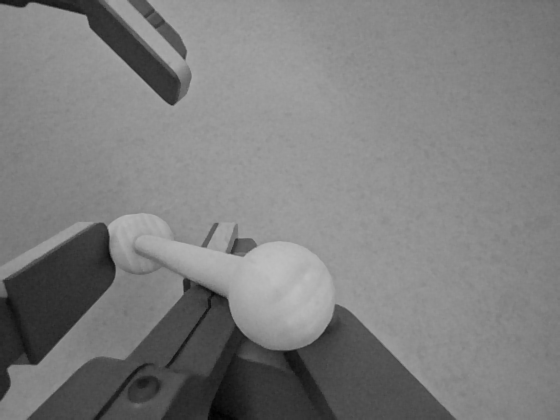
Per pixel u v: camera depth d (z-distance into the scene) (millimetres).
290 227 265
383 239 255
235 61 370
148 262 103
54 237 83
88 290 89
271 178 290
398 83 336
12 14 449
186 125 327
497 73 334
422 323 224
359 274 243
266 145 308
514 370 207
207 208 279
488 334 218
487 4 391
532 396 200
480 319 223
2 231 281
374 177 283
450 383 206
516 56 344
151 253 78
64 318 79
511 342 215
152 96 351
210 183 291
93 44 403
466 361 211
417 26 379
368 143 301
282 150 304
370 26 385
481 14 382
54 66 387
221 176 294
